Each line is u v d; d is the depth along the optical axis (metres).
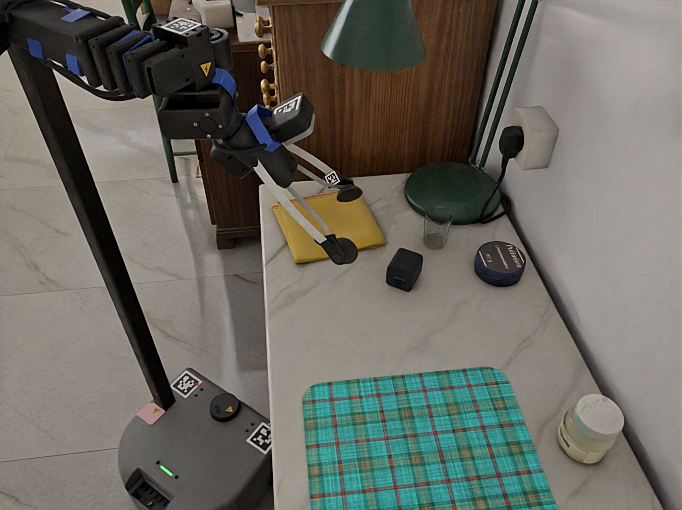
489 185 1.042
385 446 0.693
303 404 0.734
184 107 0.607
